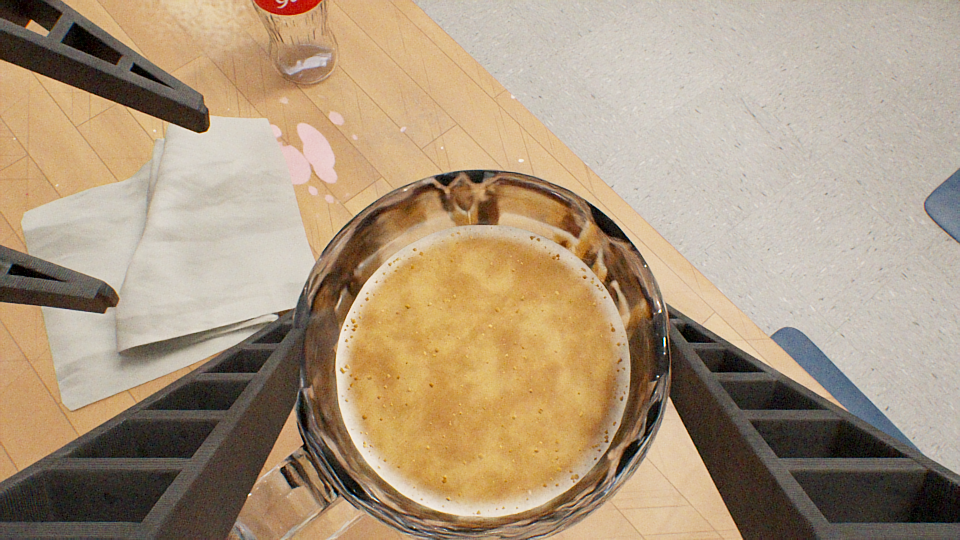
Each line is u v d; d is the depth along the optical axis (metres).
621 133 1.636
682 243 1.531
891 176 1.637
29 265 0.129
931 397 1.426
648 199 1.570
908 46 1.802
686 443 0.435
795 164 1.633
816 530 0.079
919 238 1.574
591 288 0.166
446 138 0.513
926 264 1.549
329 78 0.527
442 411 0.159
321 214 0.482
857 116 1.701
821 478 0.092
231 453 0.103
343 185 0.492
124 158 0.489
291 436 0.421
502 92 0.533
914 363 1.453
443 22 1.735
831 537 0.077
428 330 0.165
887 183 1.628
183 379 0.119
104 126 0.498
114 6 0.541
